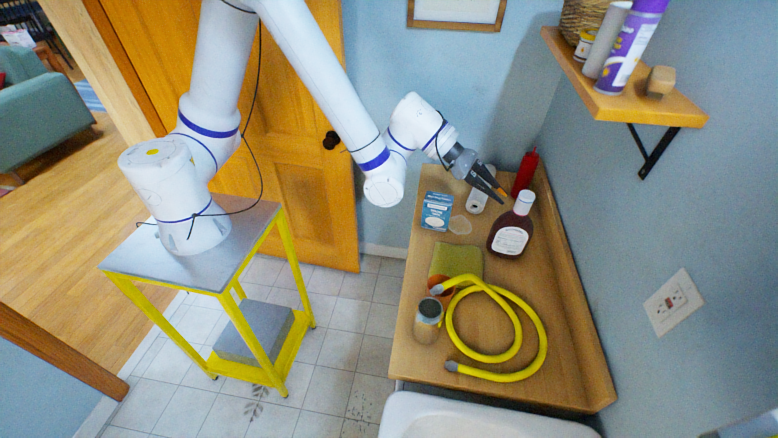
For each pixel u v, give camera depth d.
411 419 0.664
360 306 1.806
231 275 0.889
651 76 0.546
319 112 1.255
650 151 0.646
